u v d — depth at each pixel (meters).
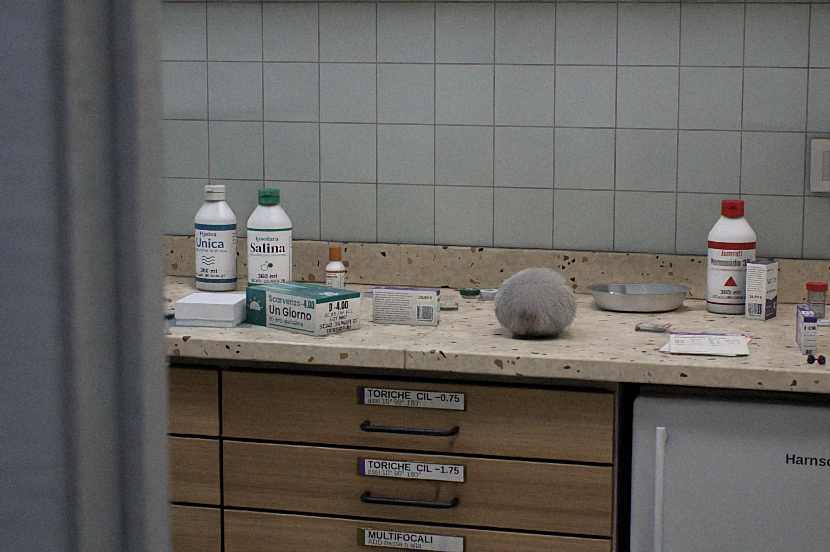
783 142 2.792
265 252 2.857
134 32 0.808
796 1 2.756
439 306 2.623
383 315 2.631
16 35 0.763
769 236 2.819
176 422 2.575
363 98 2.964
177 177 3.073
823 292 2.800
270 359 2.499
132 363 0.832
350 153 2.984
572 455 2.424
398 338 2.518
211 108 3.038
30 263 0.777
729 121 2.810
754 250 2.710
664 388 2.442
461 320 2.663
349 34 2.954
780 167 2.799
